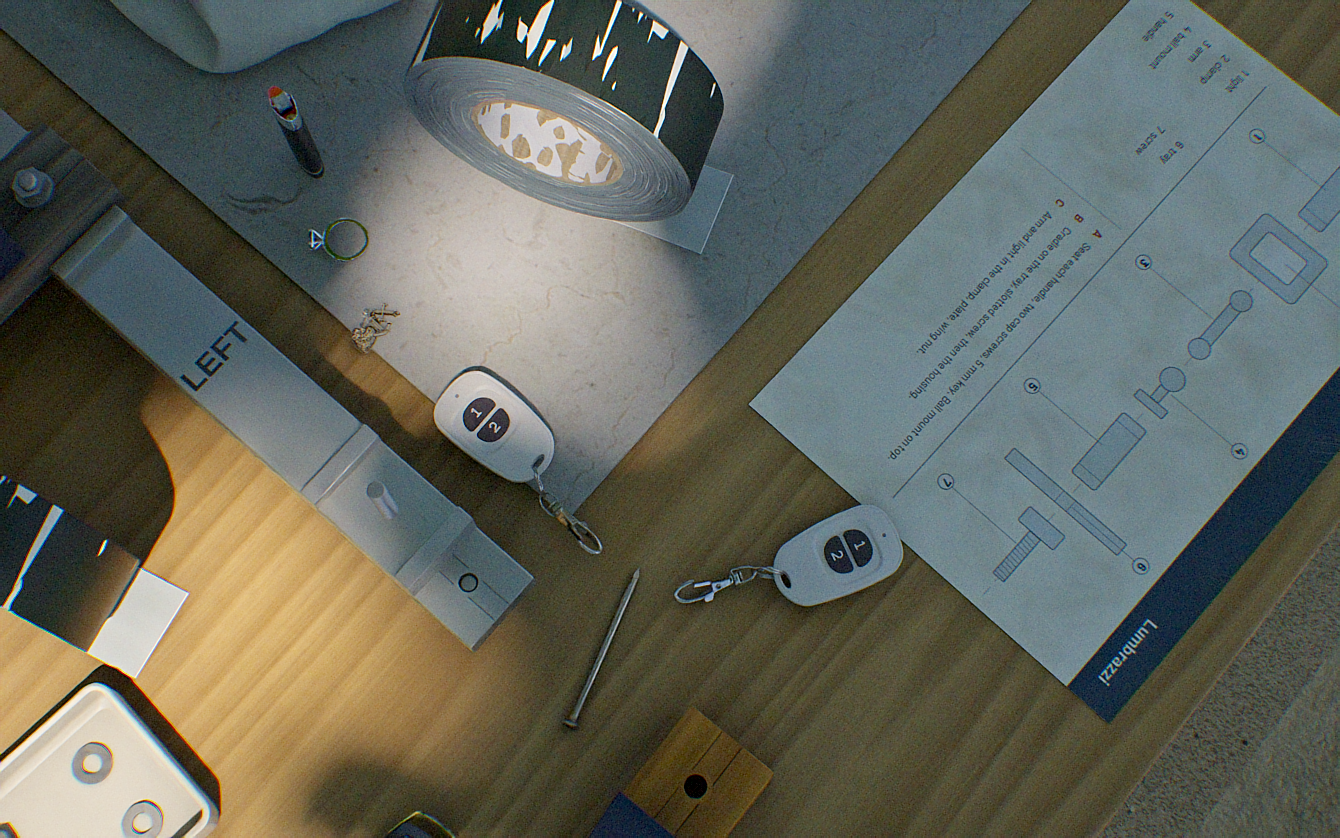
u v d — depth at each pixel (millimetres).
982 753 784
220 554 811
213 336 803
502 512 816
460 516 770
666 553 810
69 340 841
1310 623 1607
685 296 843
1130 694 790
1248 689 1591
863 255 851
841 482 819
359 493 782
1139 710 789
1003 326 840
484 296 844
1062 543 810
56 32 885
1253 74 877
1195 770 1571
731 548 811
